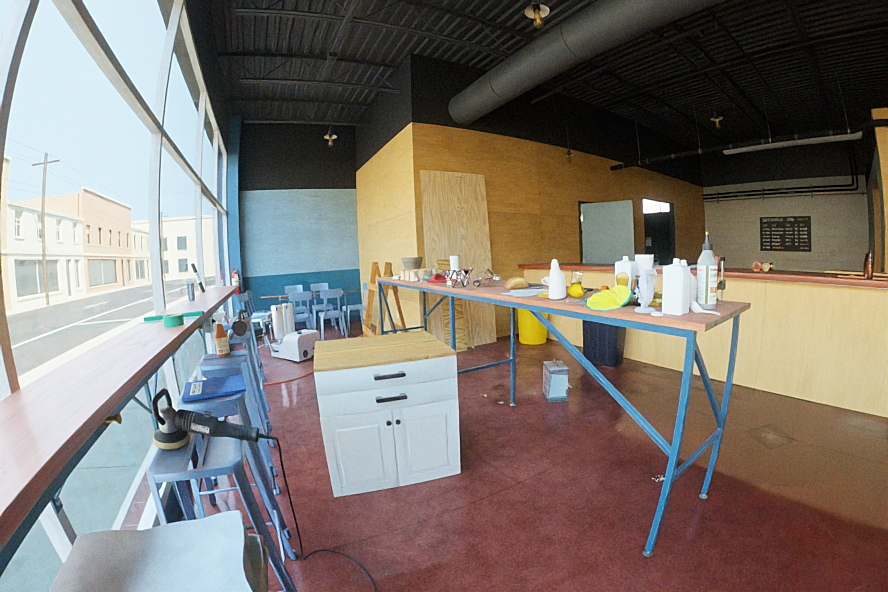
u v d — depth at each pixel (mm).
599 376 1452
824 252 5716
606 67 3844
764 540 967
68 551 493
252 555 477
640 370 3445
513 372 2888
